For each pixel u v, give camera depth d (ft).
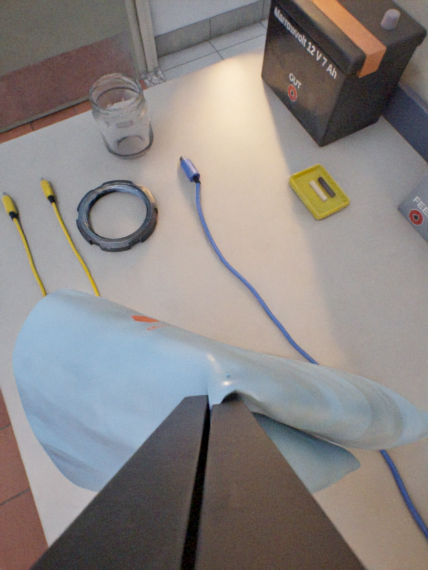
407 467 1.116
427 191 1.294
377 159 1.569
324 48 1.281
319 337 1.271
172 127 1.641
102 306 0.489
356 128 1.593
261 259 1.387
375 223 1.447
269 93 1.721
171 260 1.387
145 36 5.037
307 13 1.292
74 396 0.442
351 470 0.554
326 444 0.546
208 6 5.348
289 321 1.294
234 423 0.237
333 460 0.515
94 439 0.457
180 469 0.174
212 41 5.787
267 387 0.330
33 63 4.510
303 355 1.237
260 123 1.649
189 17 5.348
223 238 1.423
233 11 5.586
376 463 1.120
